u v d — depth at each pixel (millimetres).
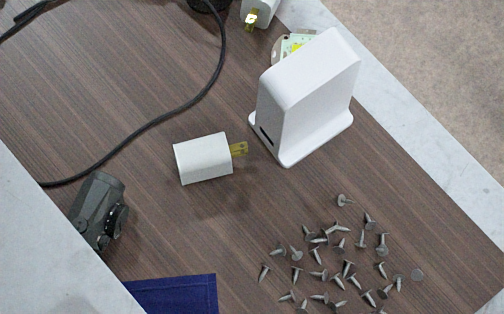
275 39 1156
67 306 725
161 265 1085
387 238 1088
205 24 1162
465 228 1090
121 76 1146
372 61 1149
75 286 729
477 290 1071
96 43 1158
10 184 751
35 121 1133
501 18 2054
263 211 1099
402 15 2060
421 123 1127
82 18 1167
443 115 1998
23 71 1150
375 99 1136
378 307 1068
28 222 743
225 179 1110
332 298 1071
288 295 1068
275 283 1077
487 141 1982
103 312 723
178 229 1096
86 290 728
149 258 1087
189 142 1082
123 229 1097
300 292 1074
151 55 1153
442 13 2060
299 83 1005
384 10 2064
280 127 1043
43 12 1170
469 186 1106
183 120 1130
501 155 1973
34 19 1168
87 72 1149
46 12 1170
